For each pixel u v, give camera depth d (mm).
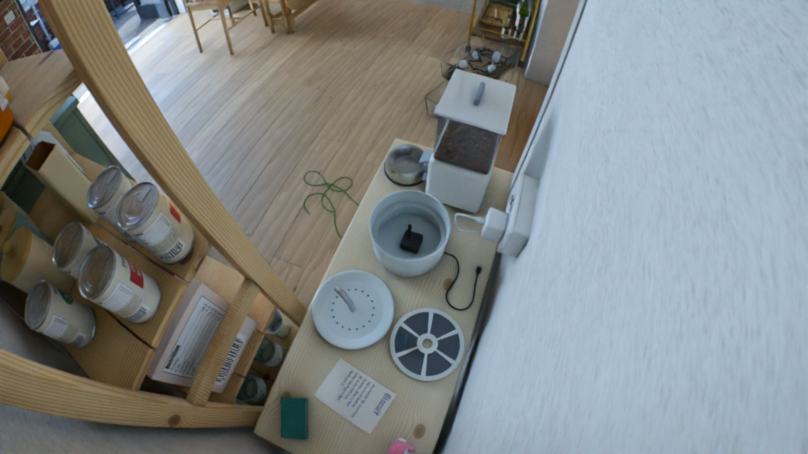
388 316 748
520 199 617
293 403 635
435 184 839
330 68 1947
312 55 2033
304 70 1943
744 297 86
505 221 623
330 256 1323
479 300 781
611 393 164
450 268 820
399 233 859
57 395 188
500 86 699
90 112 1894
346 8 2416
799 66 57
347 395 668
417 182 934
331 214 1418
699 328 110
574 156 421
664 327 138
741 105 102
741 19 93
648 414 122
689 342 114
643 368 143
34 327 260
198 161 1571
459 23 2292
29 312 269
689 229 139
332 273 808
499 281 756
